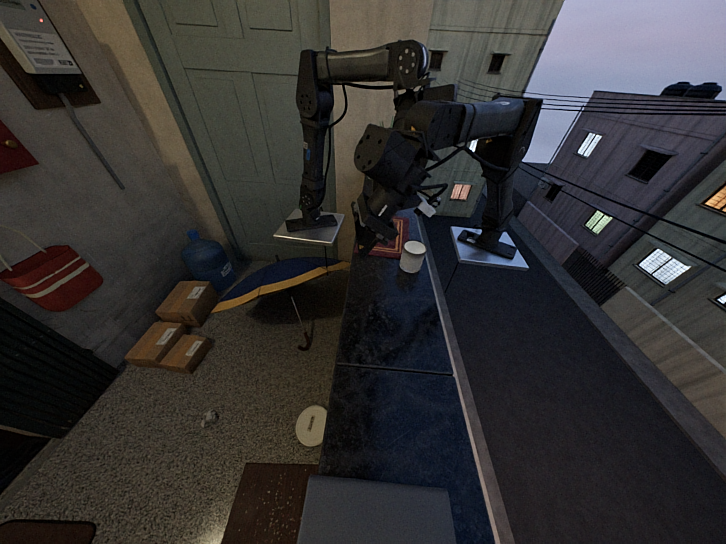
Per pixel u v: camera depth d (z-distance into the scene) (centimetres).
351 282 64.1
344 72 48.8
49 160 98.0
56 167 100.3
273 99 124.4
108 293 123.9
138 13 104.4
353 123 126.6
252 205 169.3
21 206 91.3
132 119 129.4
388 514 29.1
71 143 104.6
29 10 86.2
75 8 103.1
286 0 100.2
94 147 111.4
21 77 88.2
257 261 206.8
